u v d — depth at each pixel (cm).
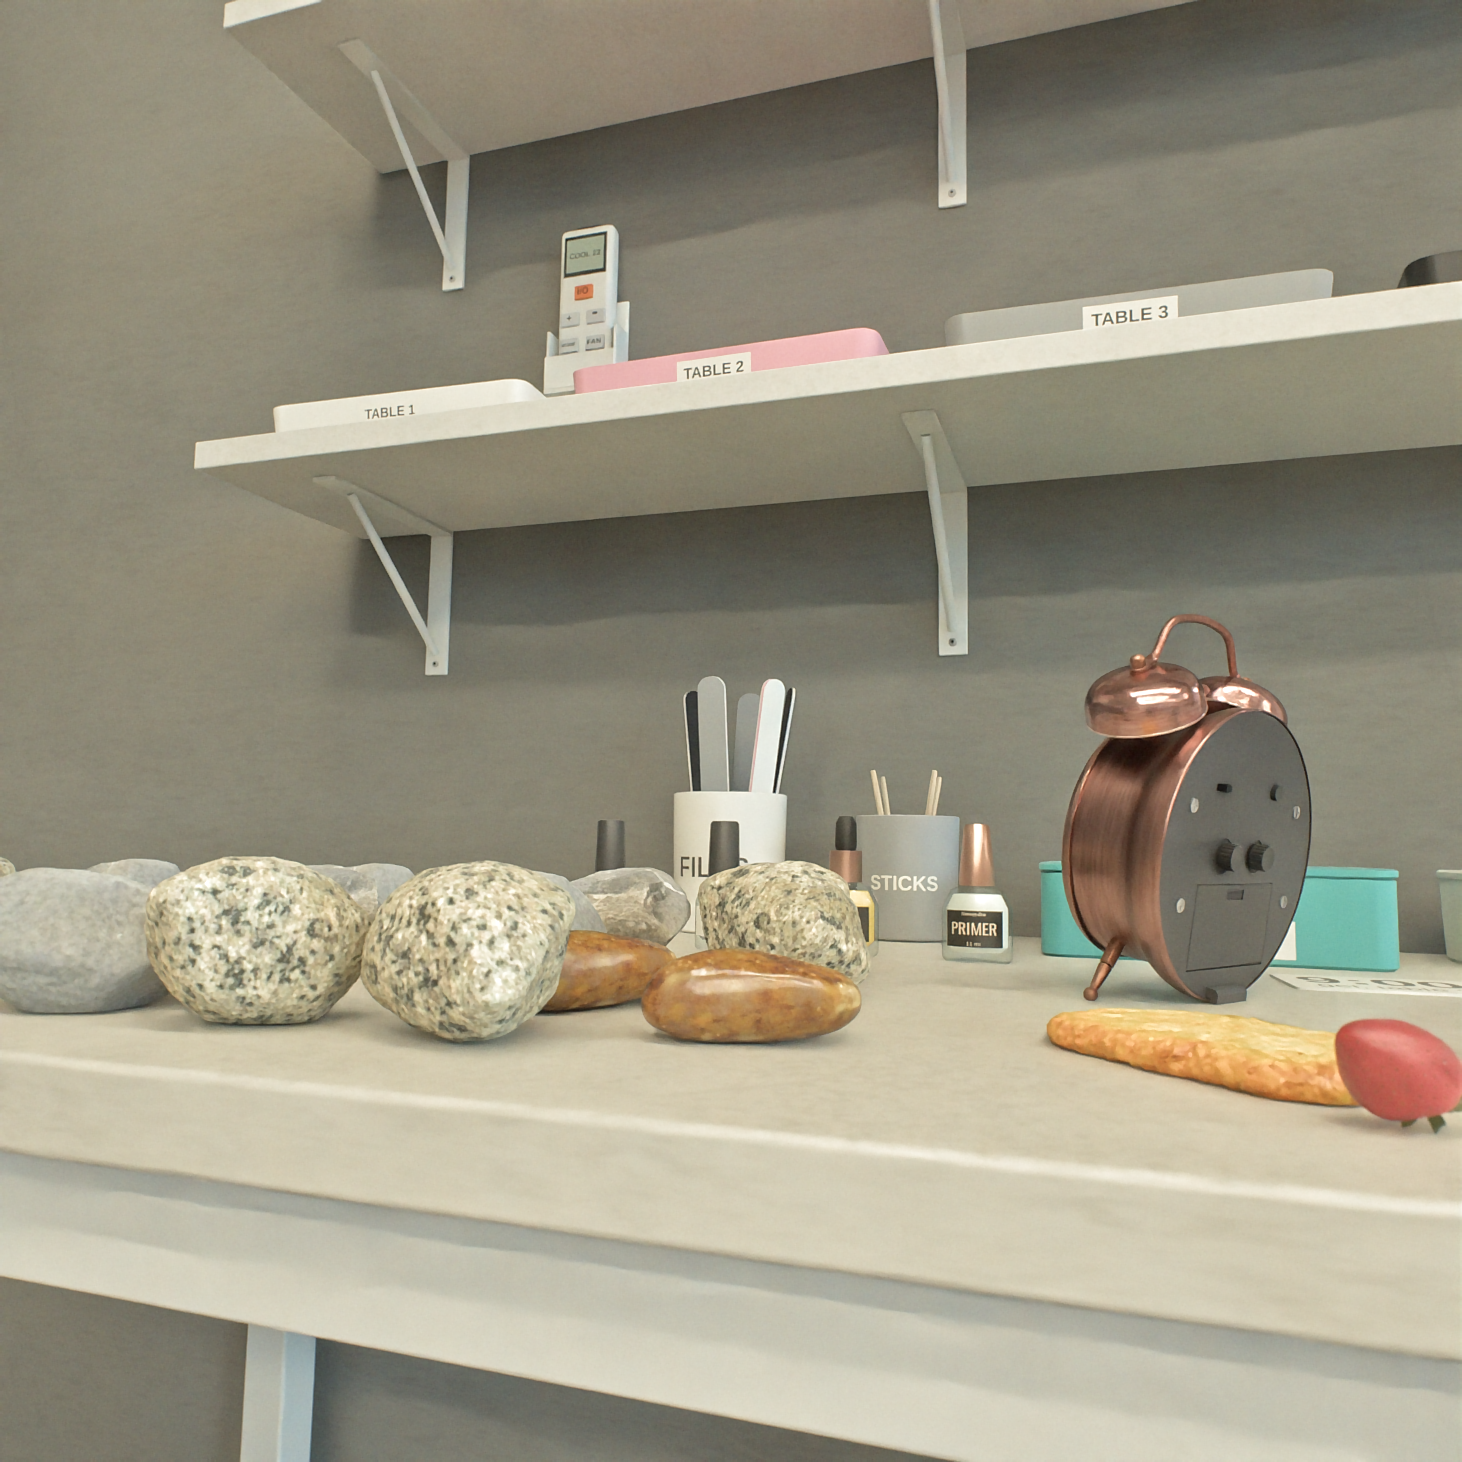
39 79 129.1
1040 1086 29.6
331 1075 29.4
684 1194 24.8
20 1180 35.5
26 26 130.7
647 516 98.1
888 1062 32.6
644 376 78.6
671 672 95.8
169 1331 106.0
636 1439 90.2
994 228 90.4
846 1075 30.6
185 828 111.4
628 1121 25.4
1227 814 46.3
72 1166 34.9
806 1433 85.9
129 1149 29.9
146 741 114.1
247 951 35.1
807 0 87.5
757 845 79.0
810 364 71.9
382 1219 31.1
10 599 122.4
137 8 125.0
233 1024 37.1
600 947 41.2
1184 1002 47.0
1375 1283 20.4
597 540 99.4
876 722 89.6
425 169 109.7
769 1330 27.3
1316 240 82.4
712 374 76.8
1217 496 82.9
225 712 111.2
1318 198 82.6
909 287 92.3
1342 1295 20.5
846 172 95.1
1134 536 84.5
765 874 45.3
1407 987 53.0
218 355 116.1
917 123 93.5
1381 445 78.4
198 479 115.3
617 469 86.3
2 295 127.6
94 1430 107.8
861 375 70.7
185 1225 33.3
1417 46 81.4
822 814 90.3
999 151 90.9
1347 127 82.4
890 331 92.4
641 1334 28.4
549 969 34.4
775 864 46.0
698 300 98.5
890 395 71.3
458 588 103.7
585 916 50.2
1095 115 88.6
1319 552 80.2
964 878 62.4
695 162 100.0
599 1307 28.8
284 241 114.7
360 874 51.9
